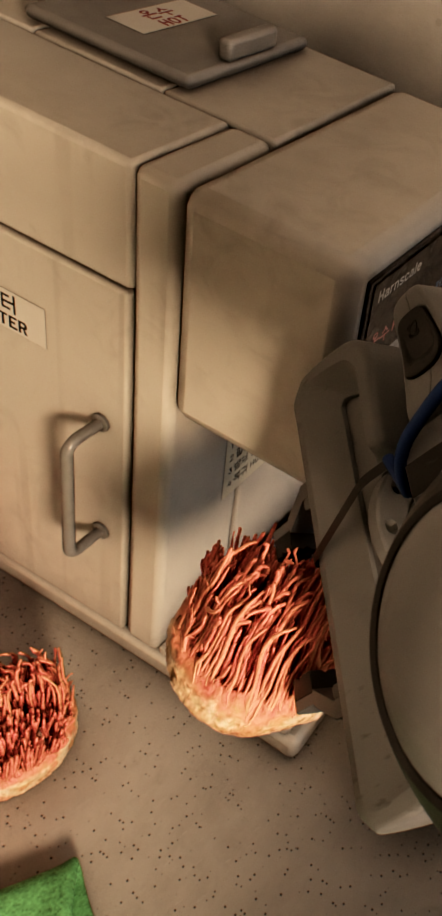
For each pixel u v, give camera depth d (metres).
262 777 0.658
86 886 0.588
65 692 0.642
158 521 0.614
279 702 0.445
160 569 0.641
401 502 0.386
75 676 0.691
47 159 0.505
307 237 0.456
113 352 0.555
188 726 0.677
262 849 0.623
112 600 0.686
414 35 0.683
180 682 0.443
